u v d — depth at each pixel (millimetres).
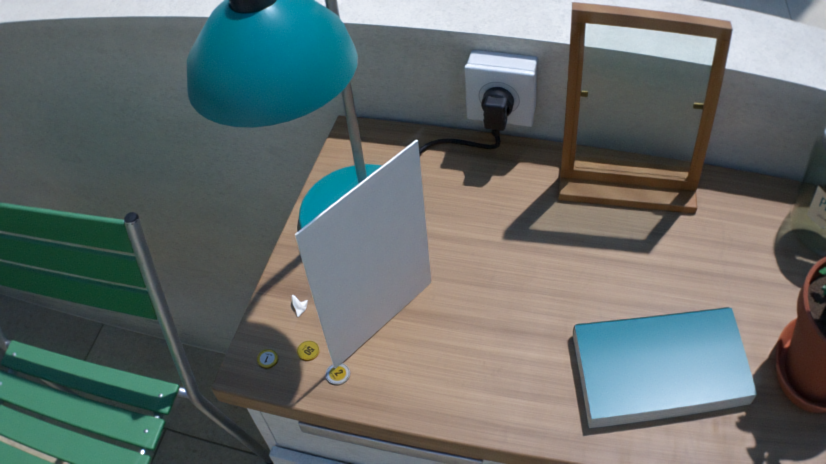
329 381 781
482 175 954
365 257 728
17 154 1369
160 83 1111
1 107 1265
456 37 913
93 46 1082
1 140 1348
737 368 720
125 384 1213
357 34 949
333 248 682
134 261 1022
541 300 826
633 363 739
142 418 1169
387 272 772
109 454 1128
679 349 743
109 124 1220
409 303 839
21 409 1692
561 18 910
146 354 1780
